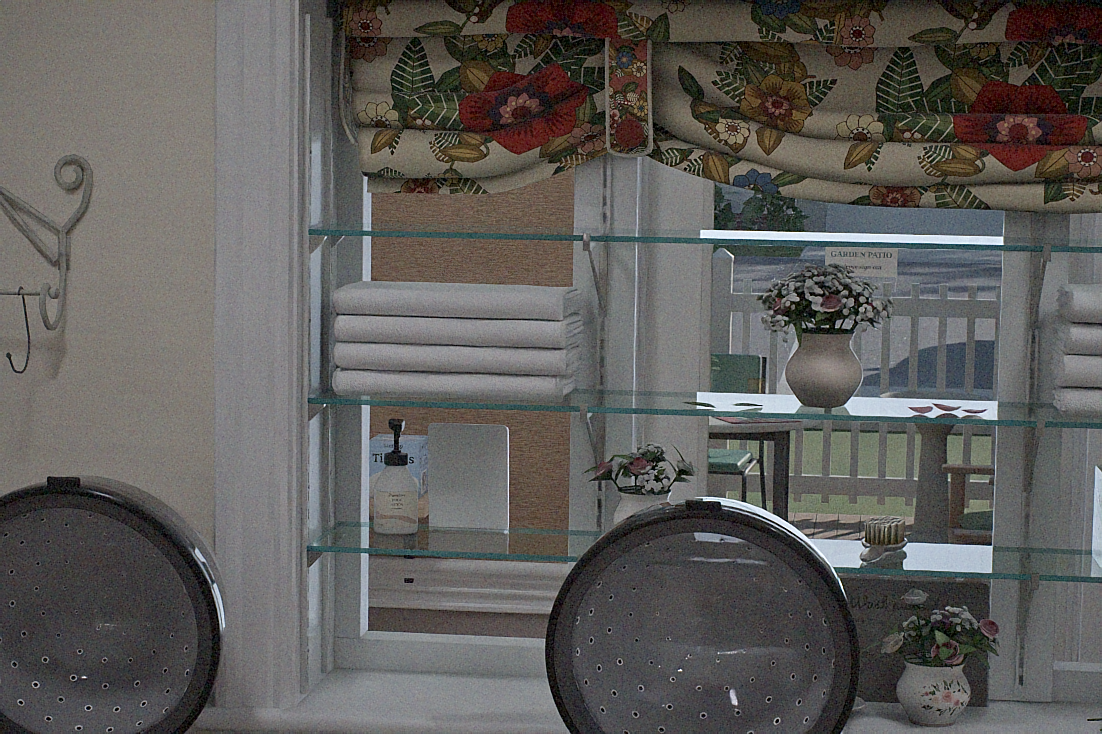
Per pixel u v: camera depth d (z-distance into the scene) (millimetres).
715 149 3316
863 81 3292
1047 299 3321
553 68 3326
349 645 3522
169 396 3270
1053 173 3245
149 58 3227
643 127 3296
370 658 3520
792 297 3182
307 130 3235
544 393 3234
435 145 3344
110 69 3236
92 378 3282
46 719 3195
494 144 3338
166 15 3218
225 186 3206
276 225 3215
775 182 3295
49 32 3242
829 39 3258
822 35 3257
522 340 3227
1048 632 3366
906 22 3237
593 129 3349
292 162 3211
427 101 3349
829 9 3251
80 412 3289
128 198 3250
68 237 3263
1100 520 3211
